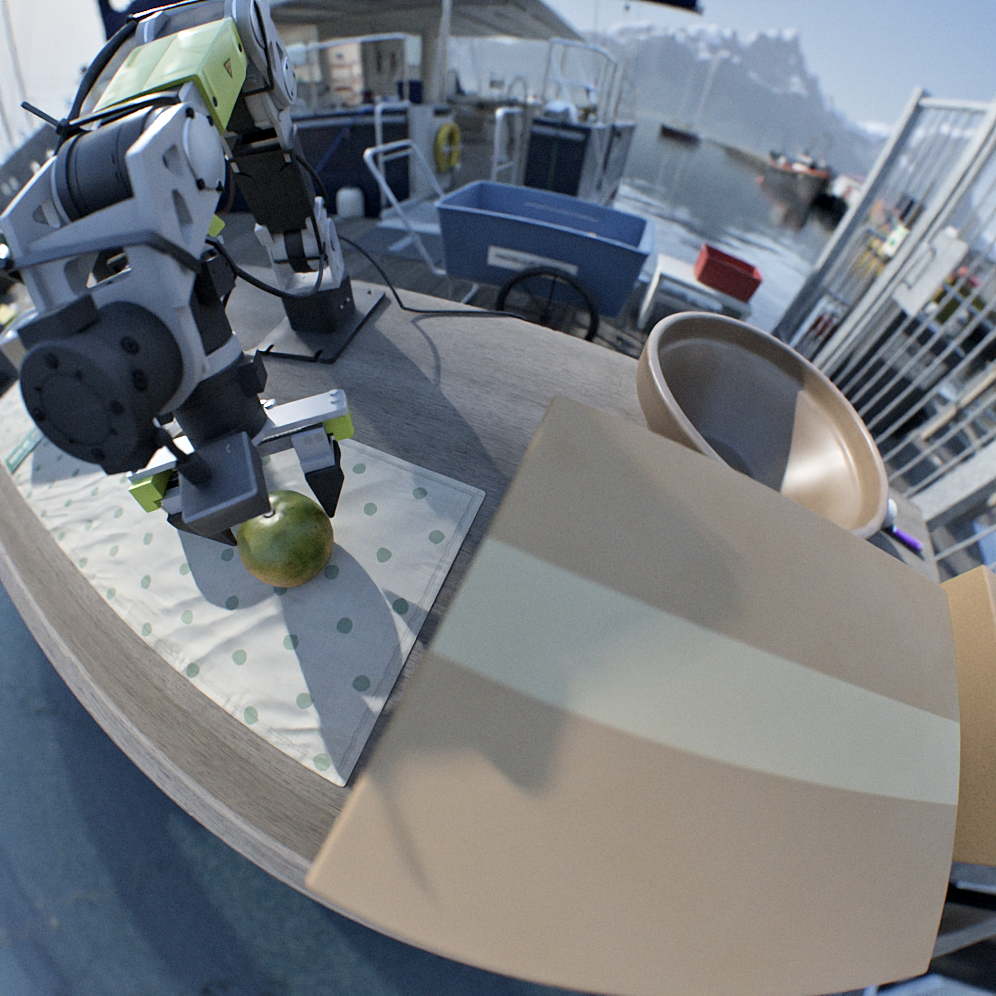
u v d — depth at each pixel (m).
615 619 0.113
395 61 4.083
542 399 0.416
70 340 0.074
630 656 0.106
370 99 2.558
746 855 0.070
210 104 0.101
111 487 0.309
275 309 0.493
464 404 0.402
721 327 0.345
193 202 0.103
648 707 0.098
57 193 0.070
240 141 0.206
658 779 0.086
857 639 0.109
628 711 0.097
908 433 1.799
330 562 0.296
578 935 0.060
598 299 1.459
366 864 0.069
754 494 0.145
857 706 0.094
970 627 0.130
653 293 1.823
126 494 0.307
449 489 0.342
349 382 0.410
